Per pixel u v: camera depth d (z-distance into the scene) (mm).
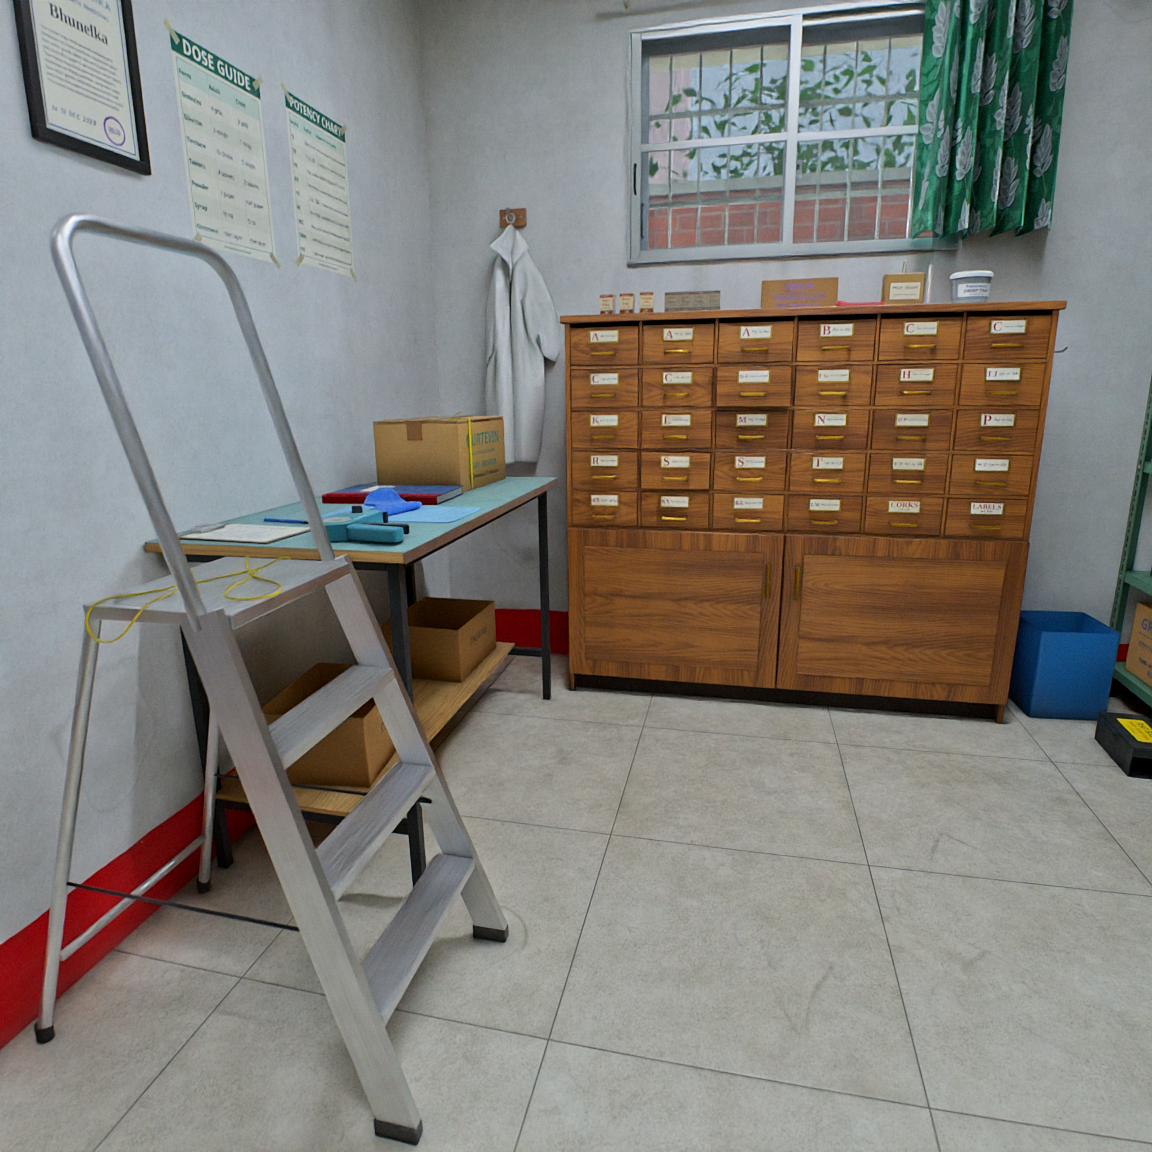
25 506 1200
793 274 2457
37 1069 1147
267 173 1769
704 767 2080
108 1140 1035
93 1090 1113
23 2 1124
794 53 2290
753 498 2318
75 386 1282
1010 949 1376
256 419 1779
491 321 2658
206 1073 1145
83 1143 1030
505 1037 1211
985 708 2343
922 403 2138
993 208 2118
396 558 1326
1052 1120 1043
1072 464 2399
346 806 1554
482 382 2798
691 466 2327
